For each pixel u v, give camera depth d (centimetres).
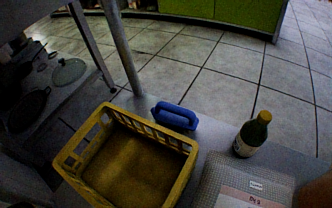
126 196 37.1
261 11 107.2
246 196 27.2
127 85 102.7
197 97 90.2
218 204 27.3
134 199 36.5
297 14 172.6
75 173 38.8
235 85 93.5
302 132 67.8
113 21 36.4
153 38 141.2
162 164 42.1
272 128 72.1
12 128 62.3
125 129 50.6
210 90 92.8
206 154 43.2
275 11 100.8
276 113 77.4
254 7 108.0
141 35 148.1
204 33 139.3
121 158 44.2
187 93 93.0
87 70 85.3
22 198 25.6
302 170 35.4
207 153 41.1
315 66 99.2
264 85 91.2
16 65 95.1
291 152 39.5
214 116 80.8
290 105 79.4
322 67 98.0
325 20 166.3
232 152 42.6
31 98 74.9
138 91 57.1
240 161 38.5
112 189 38.4
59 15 263.6
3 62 112.8
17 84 83.4
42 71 93.2
